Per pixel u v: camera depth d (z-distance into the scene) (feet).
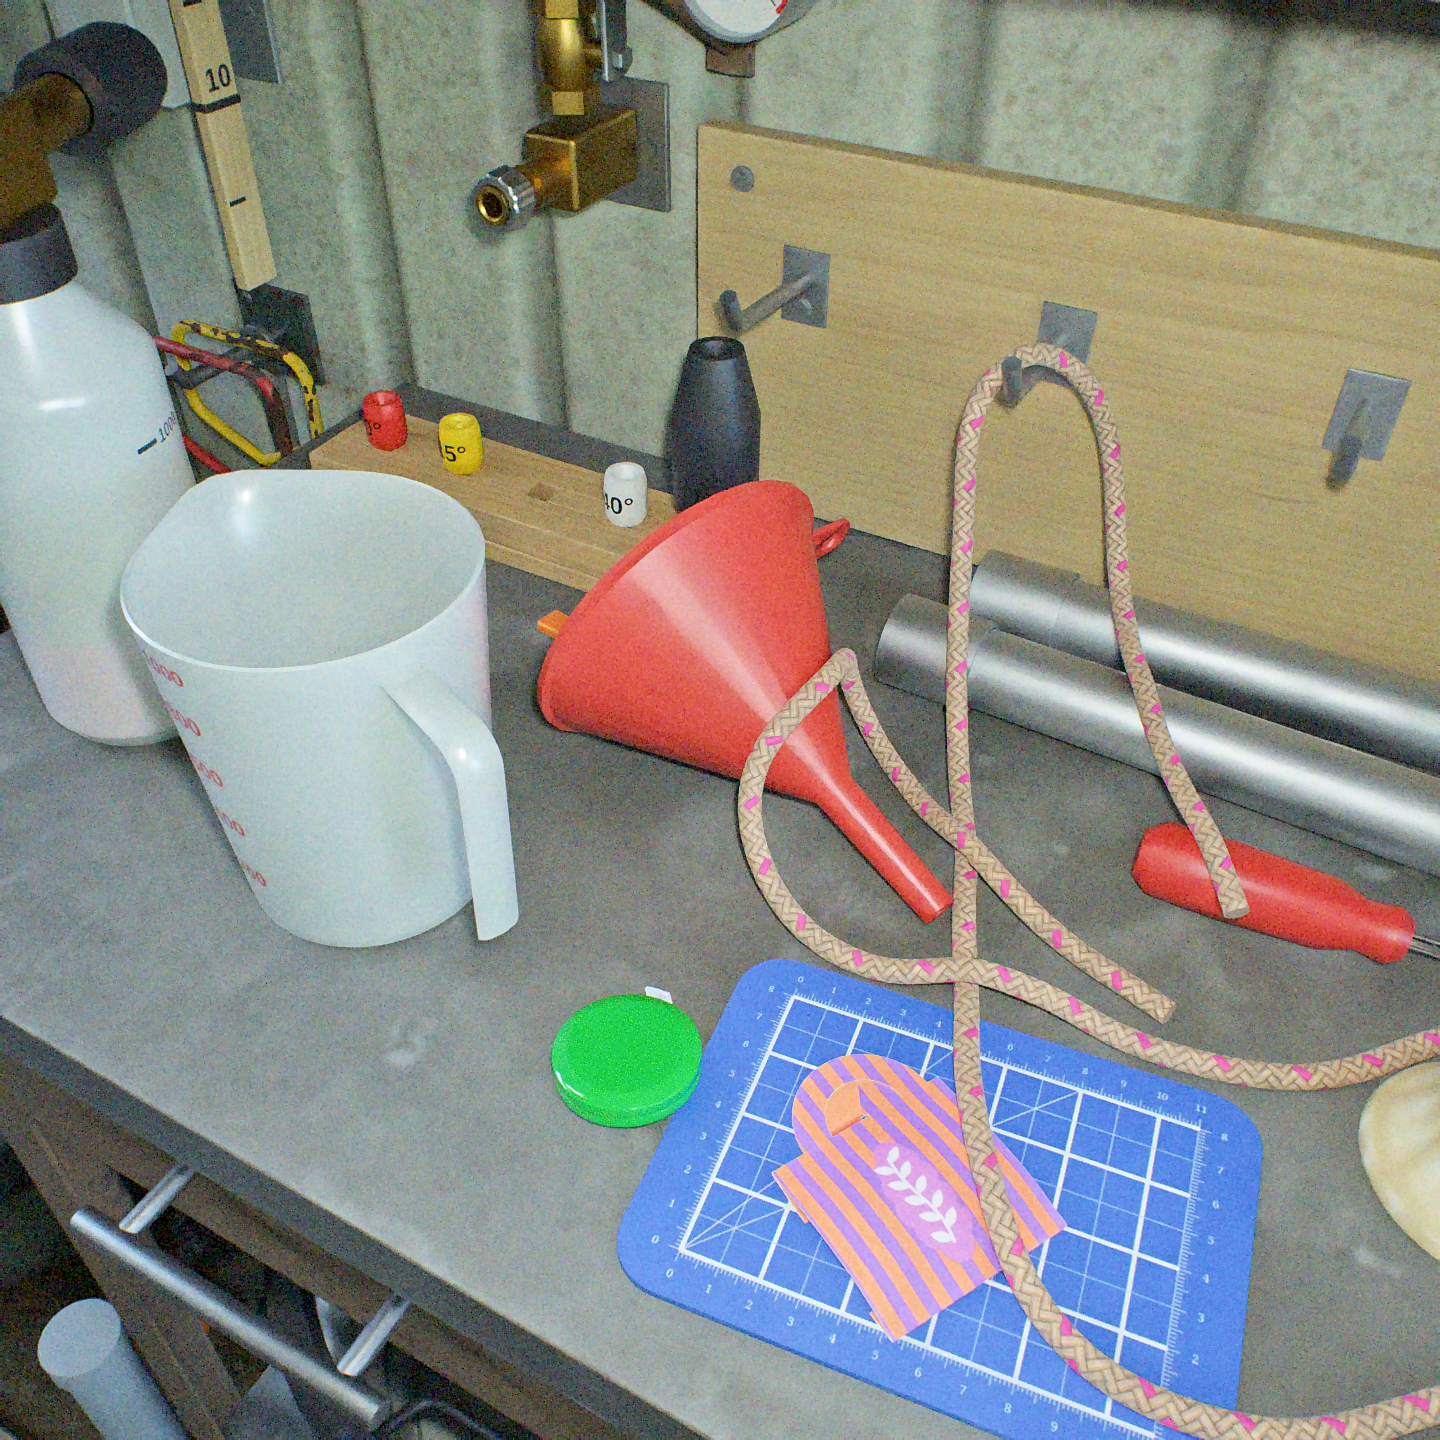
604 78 1.924
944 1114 1.407
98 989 1.556
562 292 2.394
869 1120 1.408
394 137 2.374
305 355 2.801
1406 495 1.804
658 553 1.579
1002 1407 1.198
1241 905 1.536
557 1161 1.392
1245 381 1.822
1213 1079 1.459
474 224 2.399
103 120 1.625
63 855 1.716
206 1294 1.612
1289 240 1.692
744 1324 1.253
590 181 2.043
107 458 1.596
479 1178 1.377
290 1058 1.486
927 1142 1.377
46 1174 2.345
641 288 2.301
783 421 2.240
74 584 1.671
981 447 2.083
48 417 1.531
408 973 1.576
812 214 1.995
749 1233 1.321
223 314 2.879
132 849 1.725
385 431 2.276
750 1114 1.423
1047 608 1.947
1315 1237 1.333
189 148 2.641
